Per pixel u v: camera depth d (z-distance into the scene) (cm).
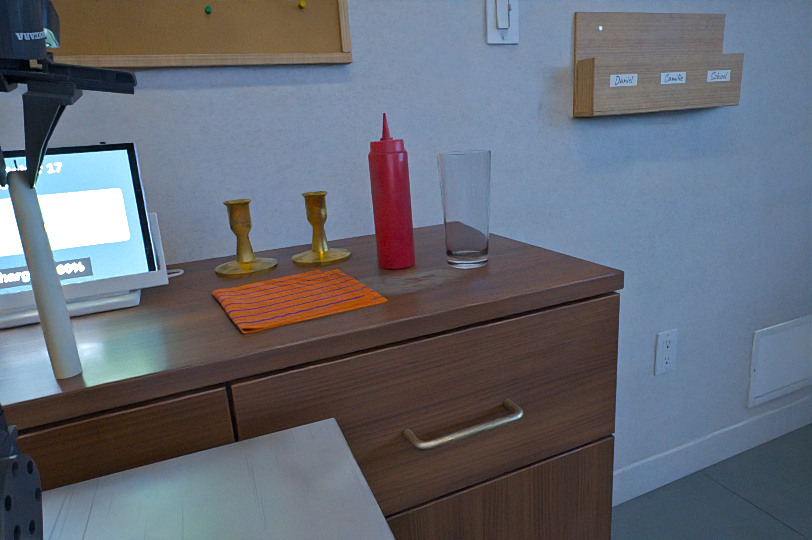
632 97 108.6
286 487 37.2
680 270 134.1
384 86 93.6
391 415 56.5
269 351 49.6
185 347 51.0
